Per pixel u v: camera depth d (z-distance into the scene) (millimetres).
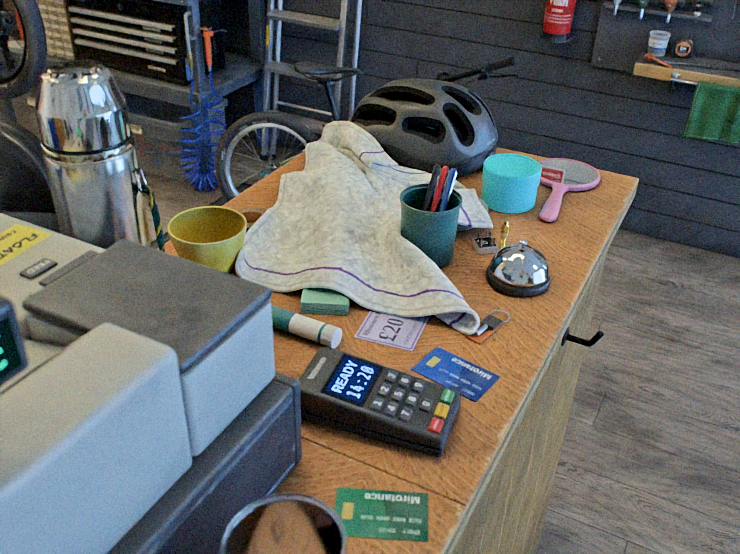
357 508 687
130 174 797
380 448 751
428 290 943
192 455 592
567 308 963
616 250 3208
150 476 542
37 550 456
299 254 1041
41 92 738
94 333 539
